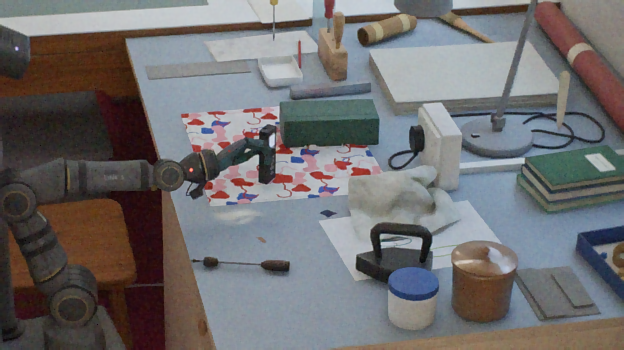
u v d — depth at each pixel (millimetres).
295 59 3950
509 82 3518
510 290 2930
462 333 2905
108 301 4500
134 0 4196
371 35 4011
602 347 2993
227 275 3059
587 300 2996
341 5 4199
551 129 3644
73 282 3206
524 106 3739
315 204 3311
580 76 3850
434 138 3335
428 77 3790
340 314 2950
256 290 3015
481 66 3853
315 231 3214
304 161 3475
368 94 3783
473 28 4149
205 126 3612
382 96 3776
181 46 4002
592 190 3326
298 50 3980
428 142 3382
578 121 3684
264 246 3158
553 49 4043
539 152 3542
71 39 4011
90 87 4084
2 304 3361
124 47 4053
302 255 3131
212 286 3024
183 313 3541
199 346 3310
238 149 3218
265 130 3326
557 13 4078
